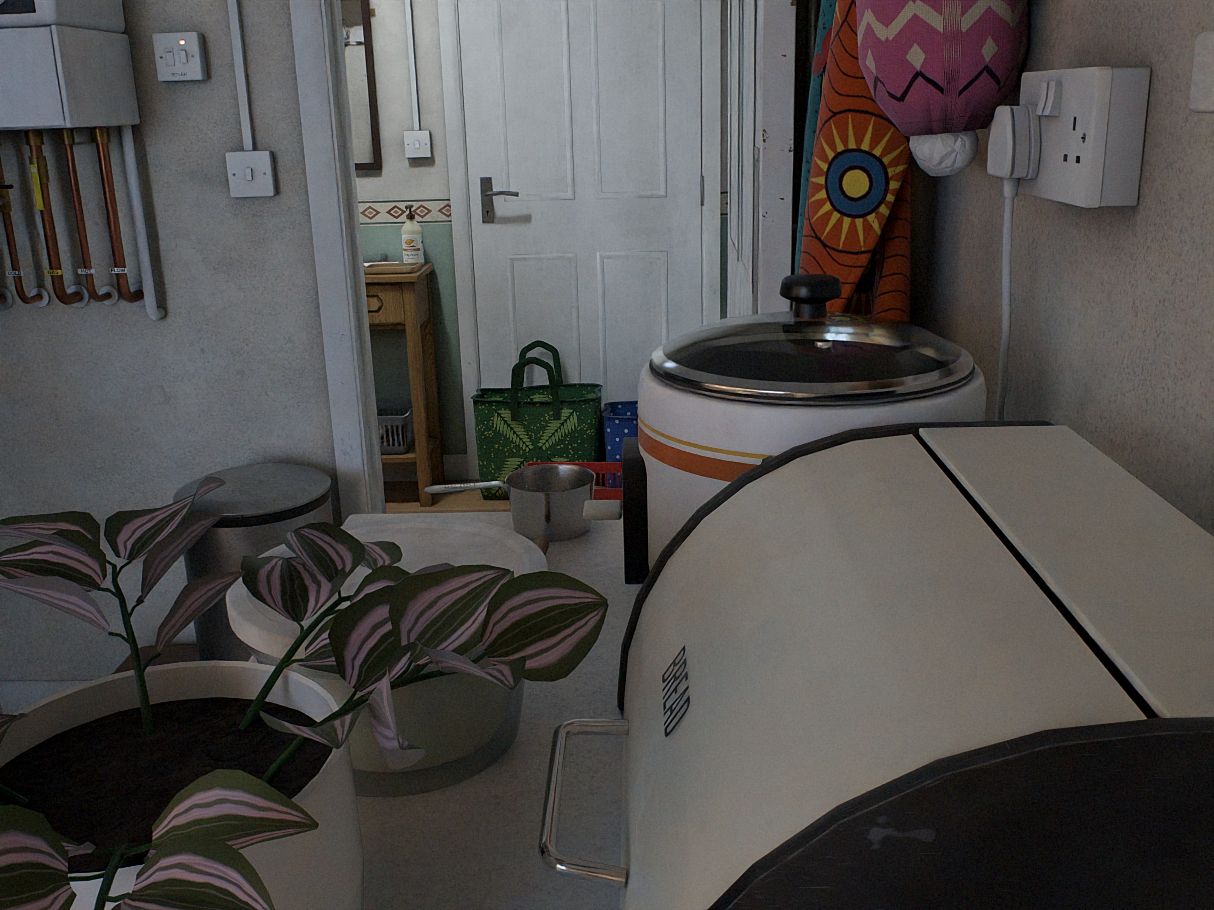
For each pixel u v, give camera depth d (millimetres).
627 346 4012
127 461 2385
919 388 706
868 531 515
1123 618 397
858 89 1041
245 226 2230
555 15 3684
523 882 543
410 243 3808
